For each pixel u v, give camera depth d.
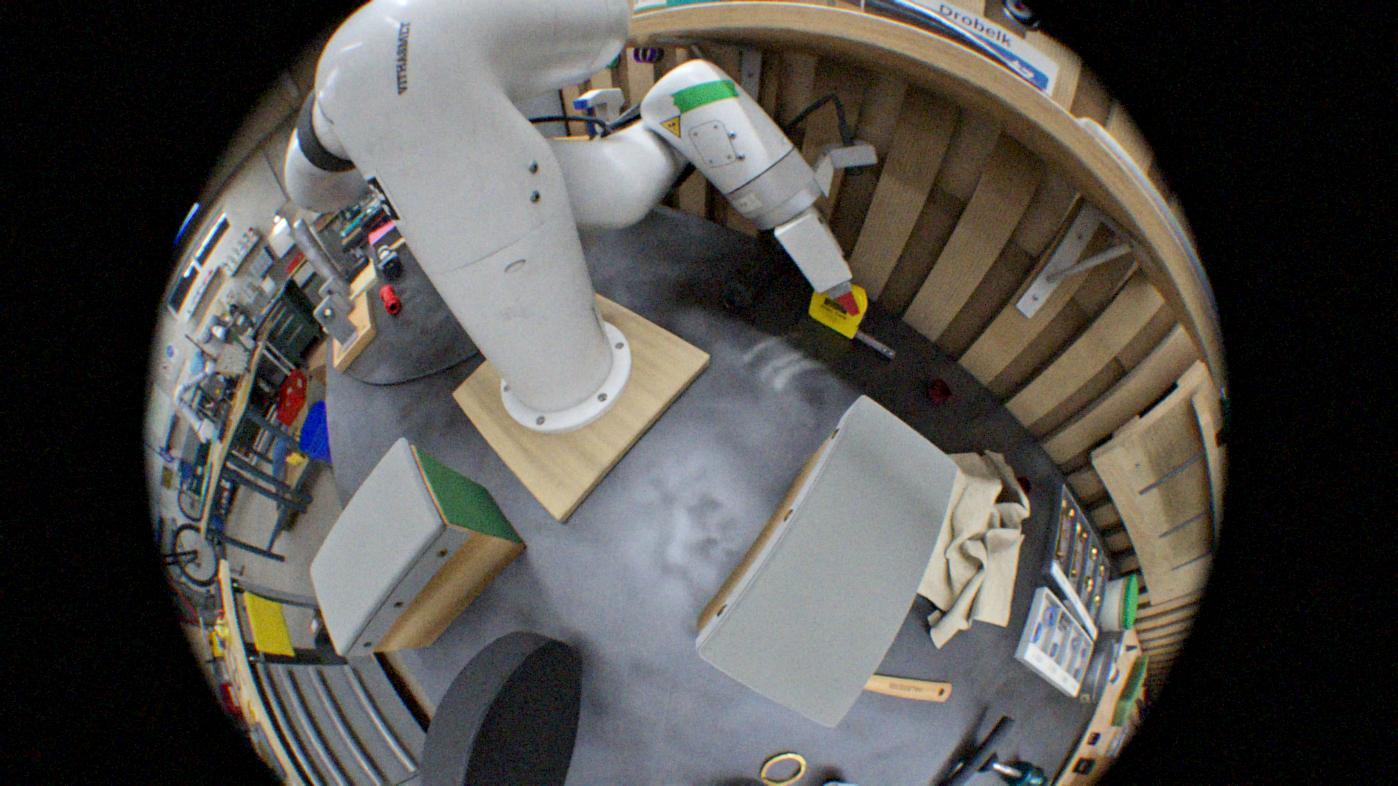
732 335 0.304
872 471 0.132
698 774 0.134
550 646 0.128
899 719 0.140
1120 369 0.101
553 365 0.194
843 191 0.272
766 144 0.154
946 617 0.158
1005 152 0.095
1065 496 0.200
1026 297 0.174
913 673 0.159
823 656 0.097
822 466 0.142
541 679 0.114
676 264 0.360
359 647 0.090
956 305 0.256
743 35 0.098
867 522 0.121
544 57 0.060
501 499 0.231
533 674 0.106
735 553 0.215
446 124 0.051
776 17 0.061
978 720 0.115
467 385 0.268
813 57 0.144
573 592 0.201
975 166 0.137
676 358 0.275
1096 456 0.148
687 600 0.200
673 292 0.335
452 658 0.166
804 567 0.114
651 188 0.172
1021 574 0.179
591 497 0.234
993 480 0.205
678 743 0.148
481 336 0.157
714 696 0.167
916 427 0.258
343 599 0.092
